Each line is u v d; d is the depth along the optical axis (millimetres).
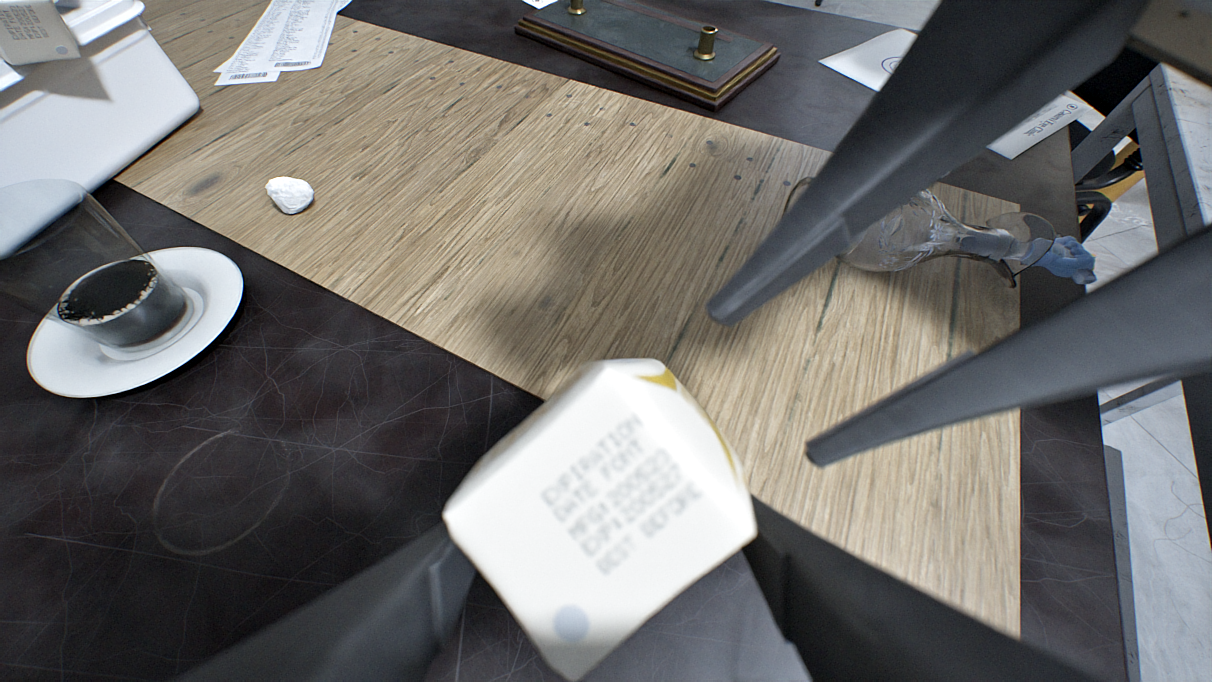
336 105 422
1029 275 305
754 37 511
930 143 71
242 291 296
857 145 77
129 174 362
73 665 183
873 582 57
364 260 308
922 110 71
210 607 194
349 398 251
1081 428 242
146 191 350
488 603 195
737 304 89
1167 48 67
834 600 55
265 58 473
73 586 199
